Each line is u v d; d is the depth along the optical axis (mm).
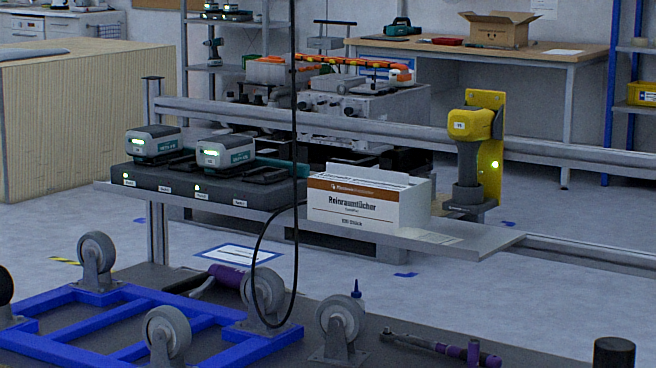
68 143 7353
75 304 2507
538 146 2181
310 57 6399
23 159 7052
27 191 7115
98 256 2528
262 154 6575
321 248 6084
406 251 5874
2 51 7581
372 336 2330
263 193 2328
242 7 9716
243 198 2358
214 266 2627
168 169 2528
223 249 6089
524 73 8369
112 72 7602
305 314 2456
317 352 2233
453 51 7737
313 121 2467
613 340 1770
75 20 10053
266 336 2251
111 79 7602
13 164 6990
